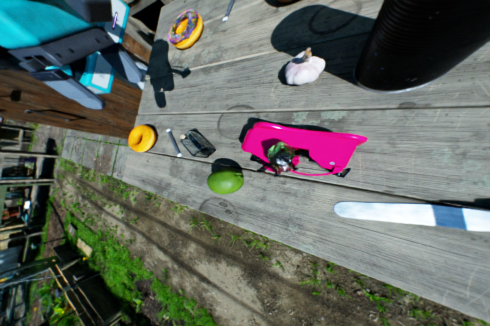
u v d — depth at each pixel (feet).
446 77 0.555
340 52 0.721
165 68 1.357
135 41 4.346
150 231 5.287
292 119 0.802
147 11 4.406
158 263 4.969
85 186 8.138
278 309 3.135
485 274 0.484
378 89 0.623
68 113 3.367
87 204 7.845
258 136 0.685
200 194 1.059
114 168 6.777
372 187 0.629
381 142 0.626
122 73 0.791
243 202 0.900
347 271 2.665
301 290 2.976
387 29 0.414
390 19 0.393
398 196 0.598
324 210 0.704
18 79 2.845
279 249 3.217
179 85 1.251
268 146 0.659
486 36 0.369
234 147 0.957
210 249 4.051
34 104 2.956
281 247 3.200
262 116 0.883
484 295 0.482
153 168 1.331
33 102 2.950
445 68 0.483
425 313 2.204
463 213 0.489
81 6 0.364
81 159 8.571
